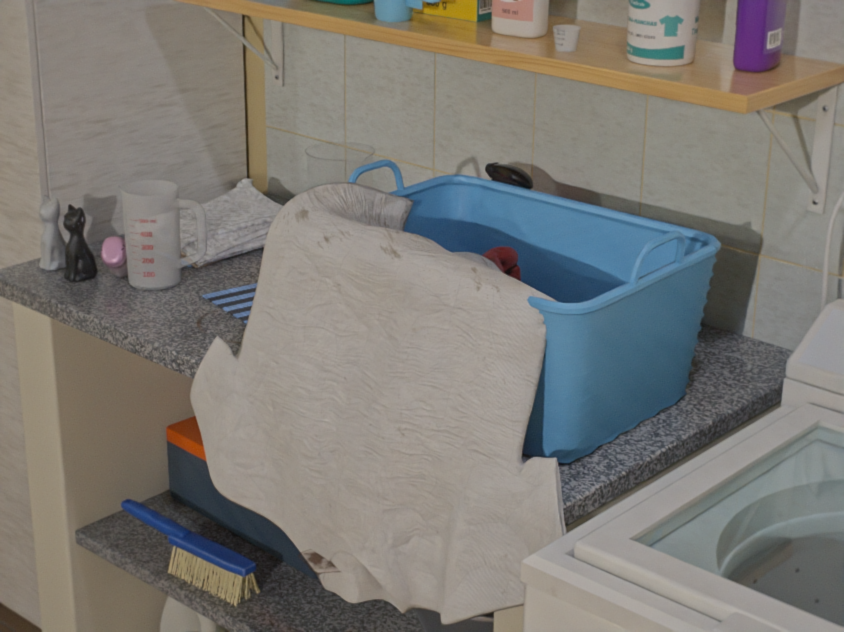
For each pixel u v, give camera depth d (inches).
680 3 75.48
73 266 92.40
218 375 80.29
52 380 94.79
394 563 73.87
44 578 102.01
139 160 103.28
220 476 80.72
